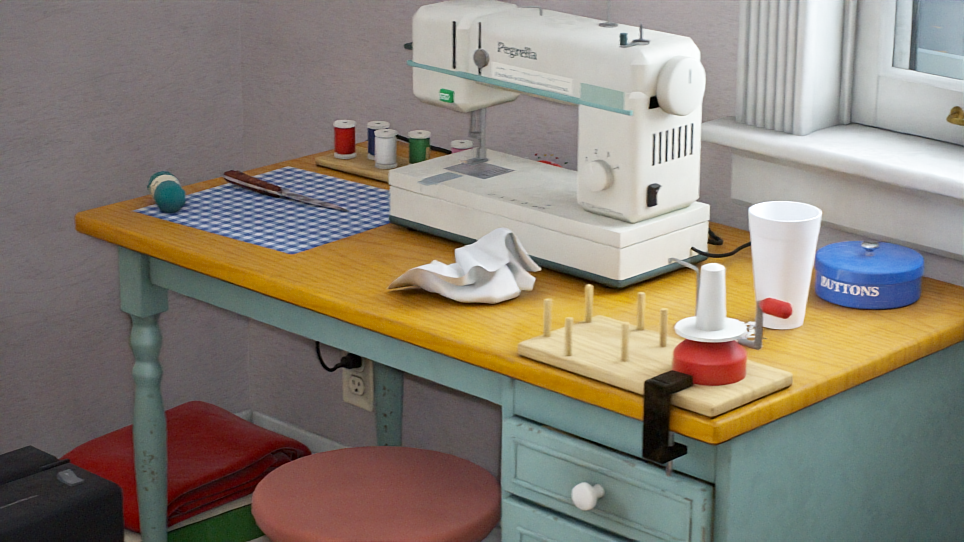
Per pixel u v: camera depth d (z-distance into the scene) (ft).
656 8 10.624
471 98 10.071
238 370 13.174
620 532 8.787
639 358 8.691
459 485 10.059
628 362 8.651
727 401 8.305
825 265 9.436
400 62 11.846
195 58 12.474
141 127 12.314
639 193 9.517
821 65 10.154
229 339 13.075
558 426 8.982
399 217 10.352
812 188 10.166
